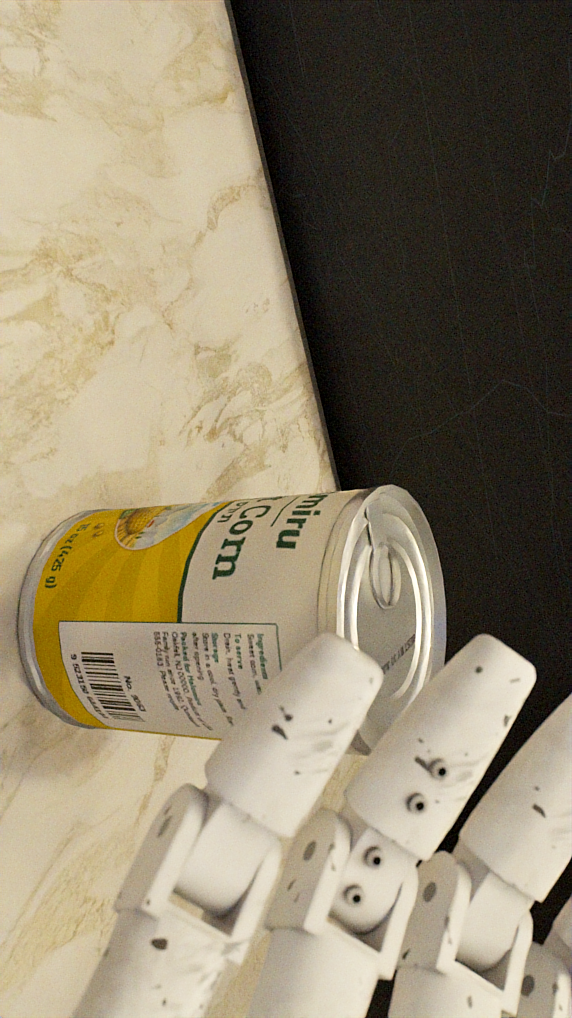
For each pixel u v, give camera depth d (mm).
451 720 105
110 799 278
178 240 333
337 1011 96
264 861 99
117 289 299
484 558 432
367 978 99
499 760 472
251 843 98
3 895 237
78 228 284
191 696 219
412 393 418
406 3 357
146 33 325
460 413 410
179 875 96
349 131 387
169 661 219
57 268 274
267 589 204
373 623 217
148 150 320
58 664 242
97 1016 85
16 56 265
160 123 328
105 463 287
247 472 366
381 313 411
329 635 101
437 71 360
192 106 349
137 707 234
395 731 109
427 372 411
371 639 215
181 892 97
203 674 214
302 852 110
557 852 111
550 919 424
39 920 248
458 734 105
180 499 322
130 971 88
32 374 261
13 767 244
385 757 107
